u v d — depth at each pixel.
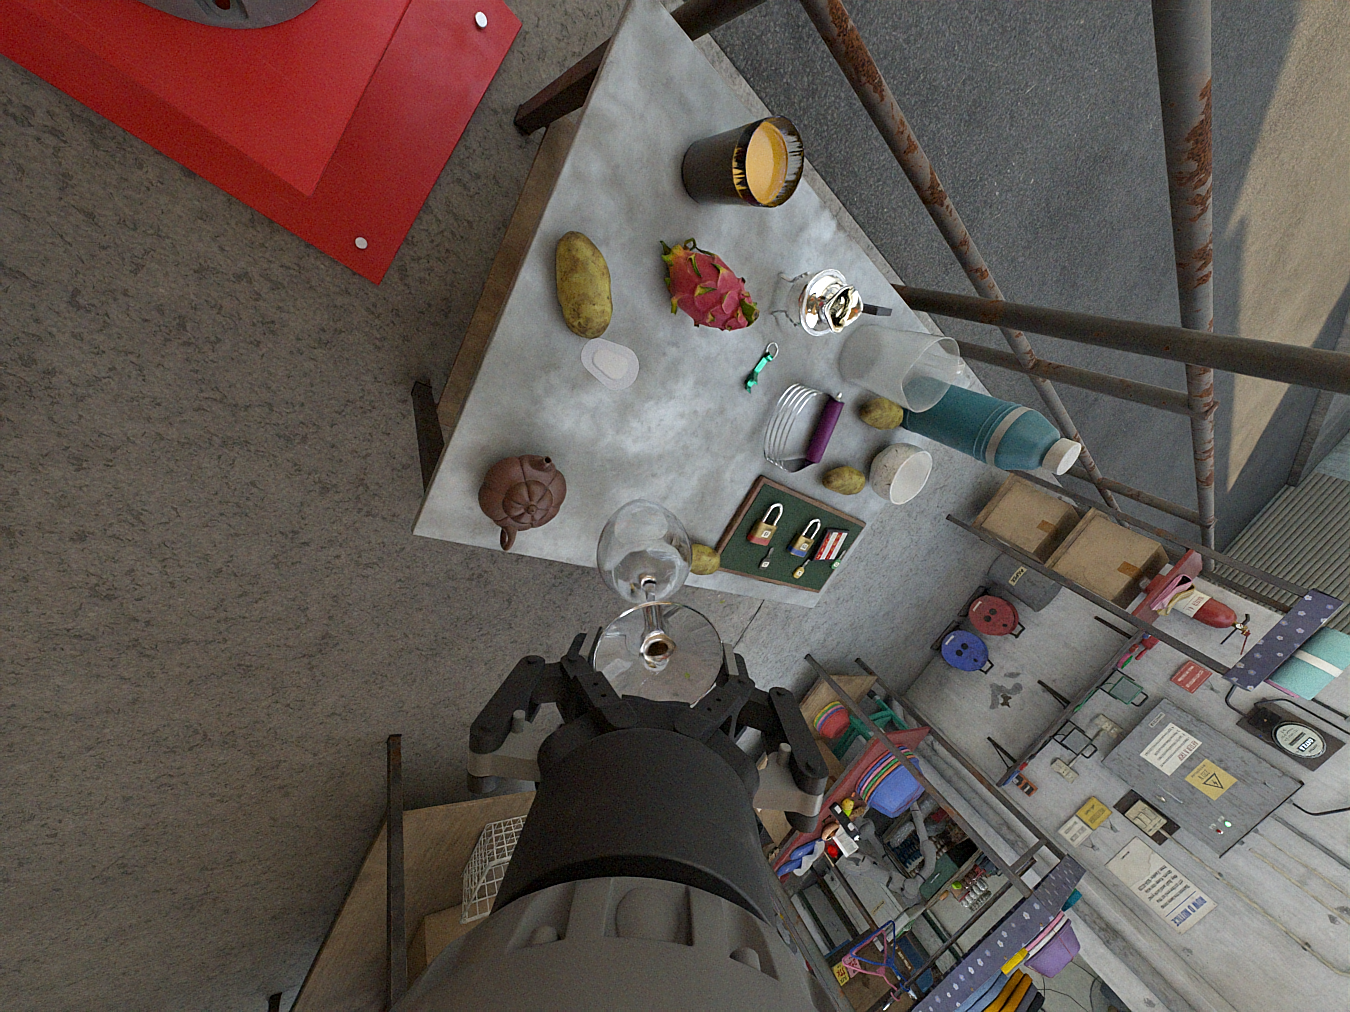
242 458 0.901
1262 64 1.871
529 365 0.538
